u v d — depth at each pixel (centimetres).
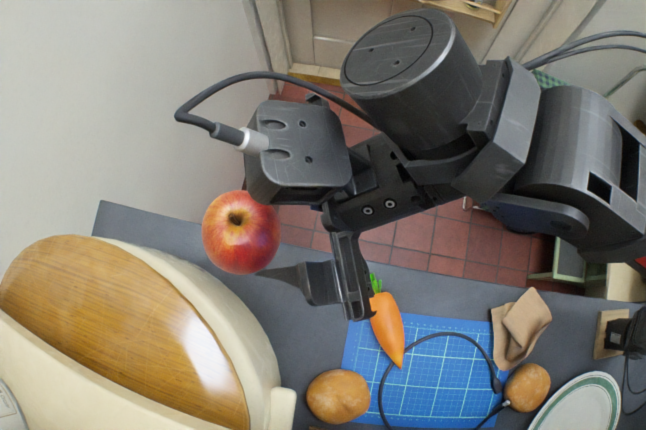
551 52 16.7
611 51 69.6
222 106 105.1
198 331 26.0
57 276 26.0
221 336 28.7
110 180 58.0
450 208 142.5
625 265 87.3
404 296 52.0
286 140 16.9
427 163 18.1
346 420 44.7
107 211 54.7
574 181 13.0
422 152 17.6
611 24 60.2
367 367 49.7
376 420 47.9
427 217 141.8
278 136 16.7
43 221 40.7
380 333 47.0
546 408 45.6
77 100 43.0
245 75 16.9
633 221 12.3
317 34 133.2
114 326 25.1
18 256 27.2
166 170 80.0
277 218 29.5
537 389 44.1
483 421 46.7
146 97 63.4
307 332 51.0
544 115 15.4
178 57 70.9
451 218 141.7
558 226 15.9
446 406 48.1
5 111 28.1
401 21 15.7
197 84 84.6
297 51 145.6
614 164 13.0
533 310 49.3
